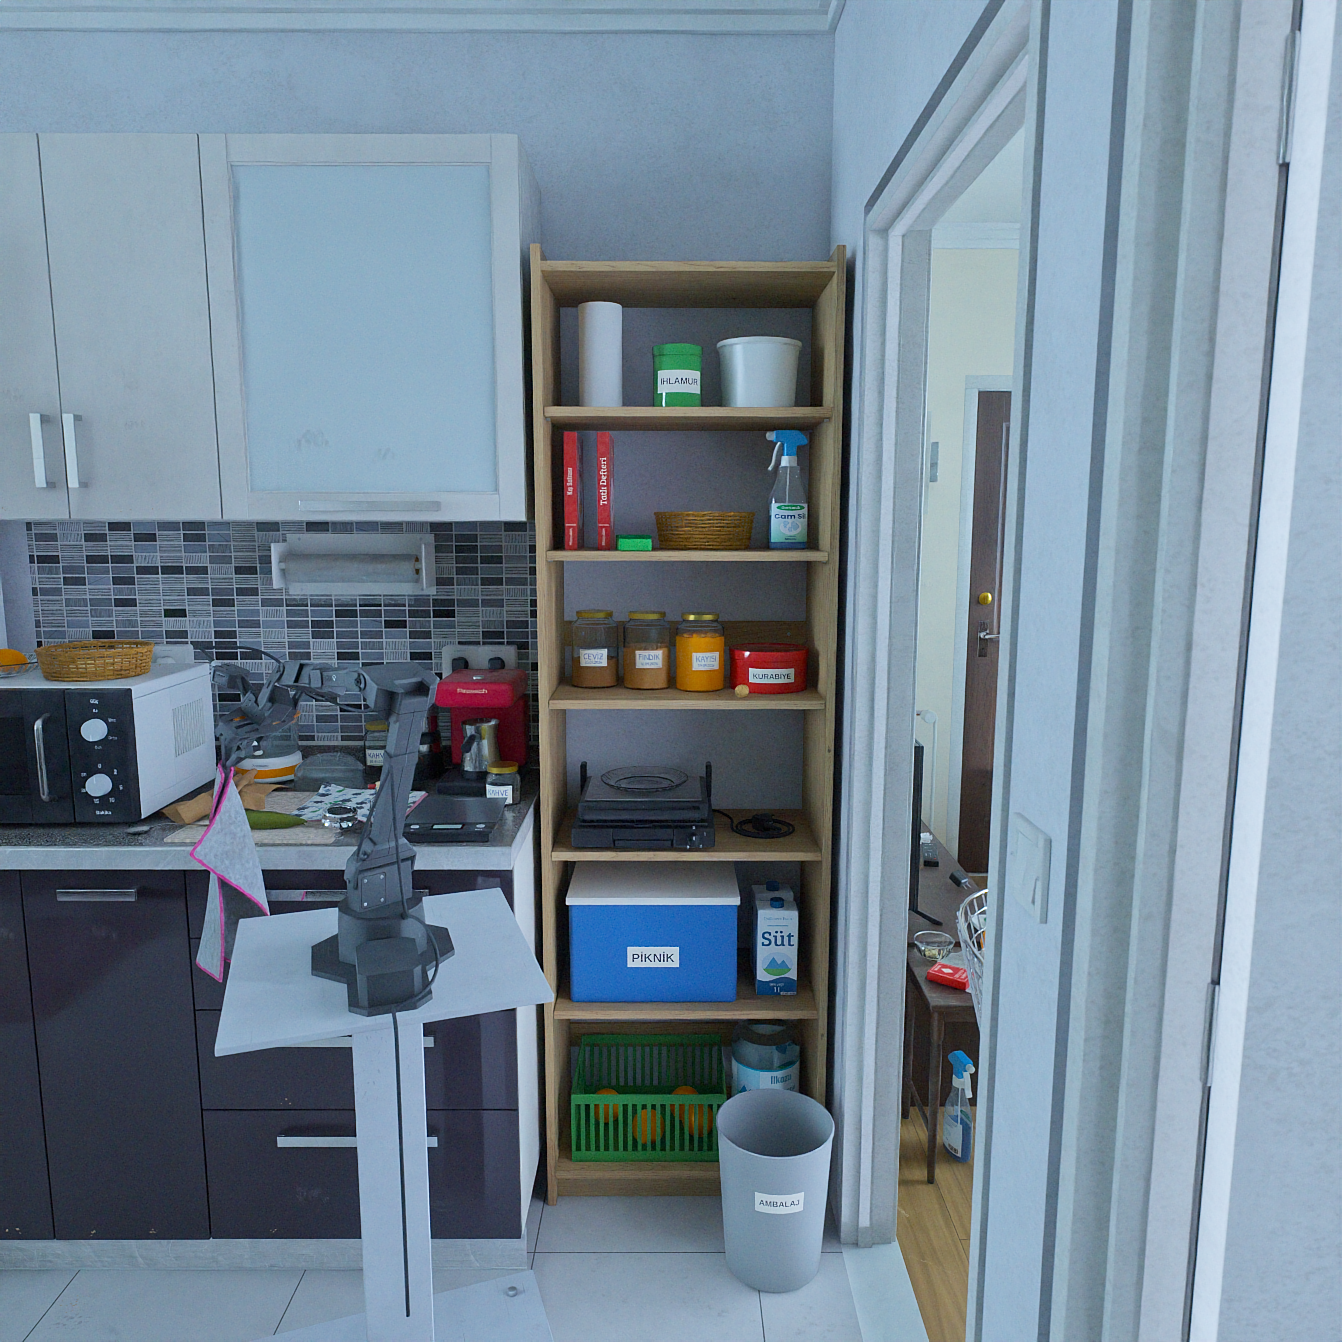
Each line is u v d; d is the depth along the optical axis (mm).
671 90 2159
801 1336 1821
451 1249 1977
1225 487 779
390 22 2119
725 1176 1941
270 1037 1262
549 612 2038
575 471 2038
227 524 2289
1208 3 717
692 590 2315
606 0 2091
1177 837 807
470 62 2149
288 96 2158
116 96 2156
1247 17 730
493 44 2144
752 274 1919
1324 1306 829
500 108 2163
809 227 2201
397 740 1382
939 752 4115
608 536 2057
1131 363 765
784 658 2077
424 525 2291
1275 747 763
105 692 1837
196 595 2312
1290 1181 814
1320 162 703
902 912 1951
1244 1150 811
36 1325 1843
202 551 2298
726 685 2198
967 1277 1964
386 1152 1501
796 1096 2071
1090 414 831
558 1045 2208
